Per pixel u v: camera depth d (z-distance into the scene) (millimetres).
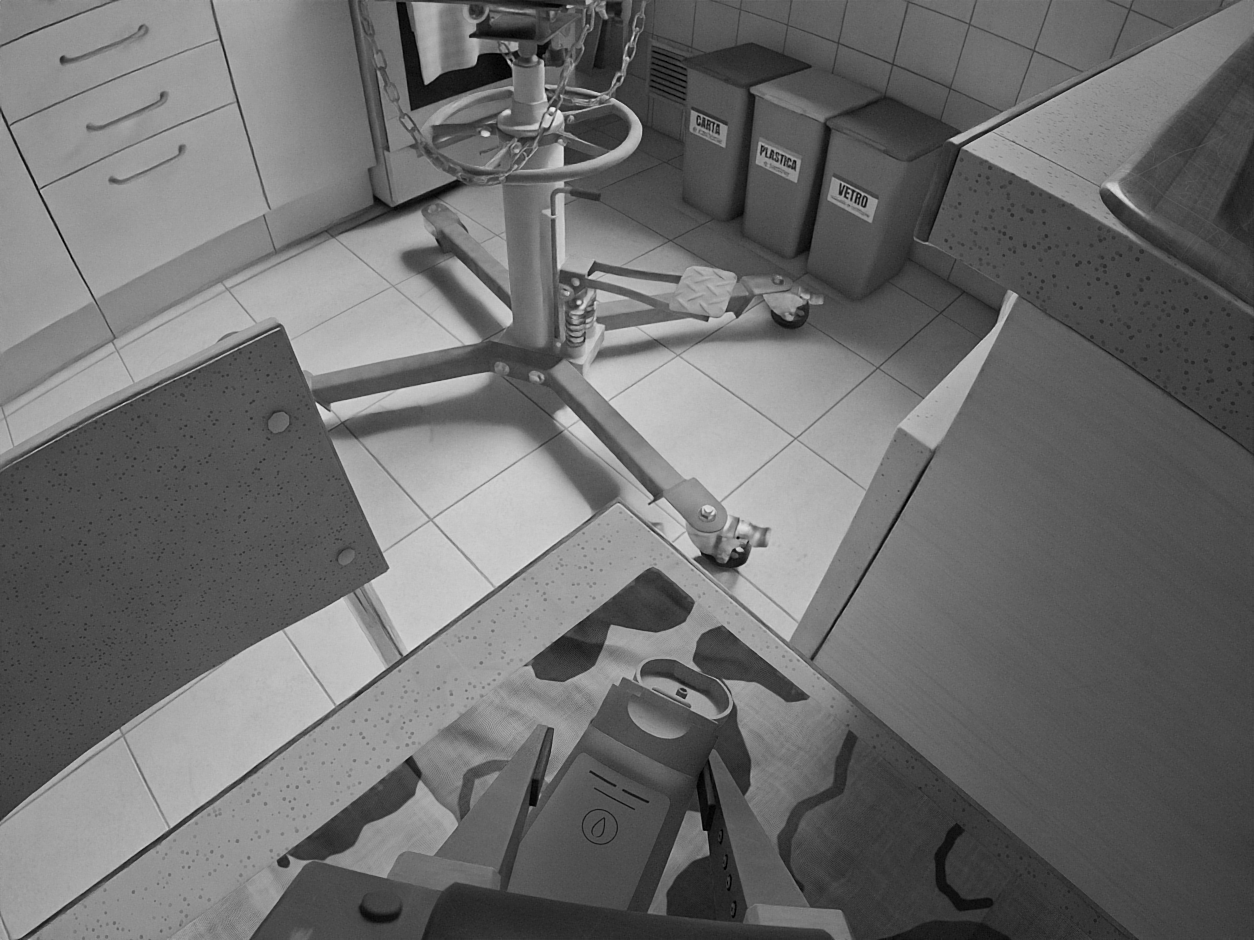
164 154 1263
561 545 278
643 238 1723
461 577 1126
